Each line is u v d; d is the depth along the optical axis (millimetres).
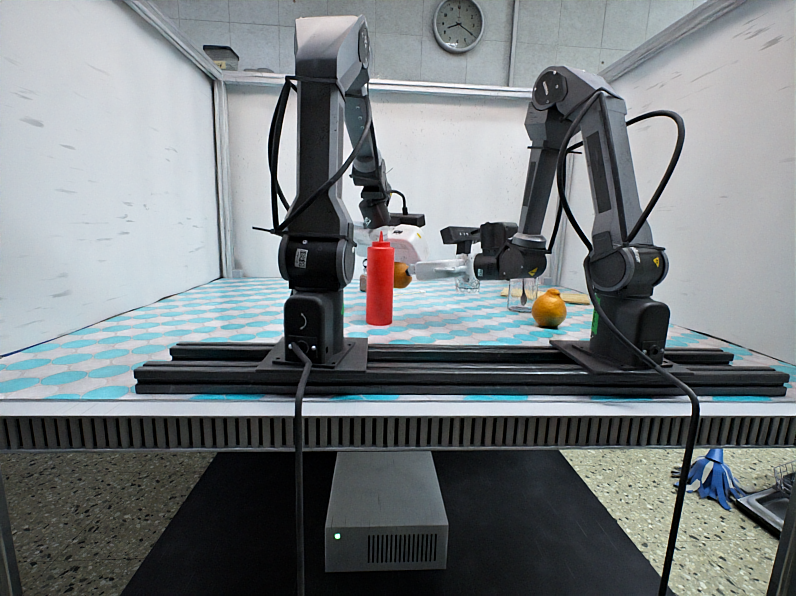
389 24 1994
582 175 1260
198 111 1121
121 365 523
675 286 859
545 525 1000
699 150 805
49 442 401
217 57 1869
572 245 1312
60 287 633
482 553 909
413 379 458
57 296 628
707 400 474
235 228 1324
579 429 440
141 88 851
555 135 589
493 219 1368
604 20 2063
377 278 746
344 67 444
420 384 463
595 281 501
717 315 765
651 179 941
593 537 967
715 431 448
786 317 629
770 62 669
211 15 1929
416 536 843
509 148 1323
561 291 1258
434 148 1309
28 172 573
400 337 693
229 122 1259
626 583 844
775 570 585
